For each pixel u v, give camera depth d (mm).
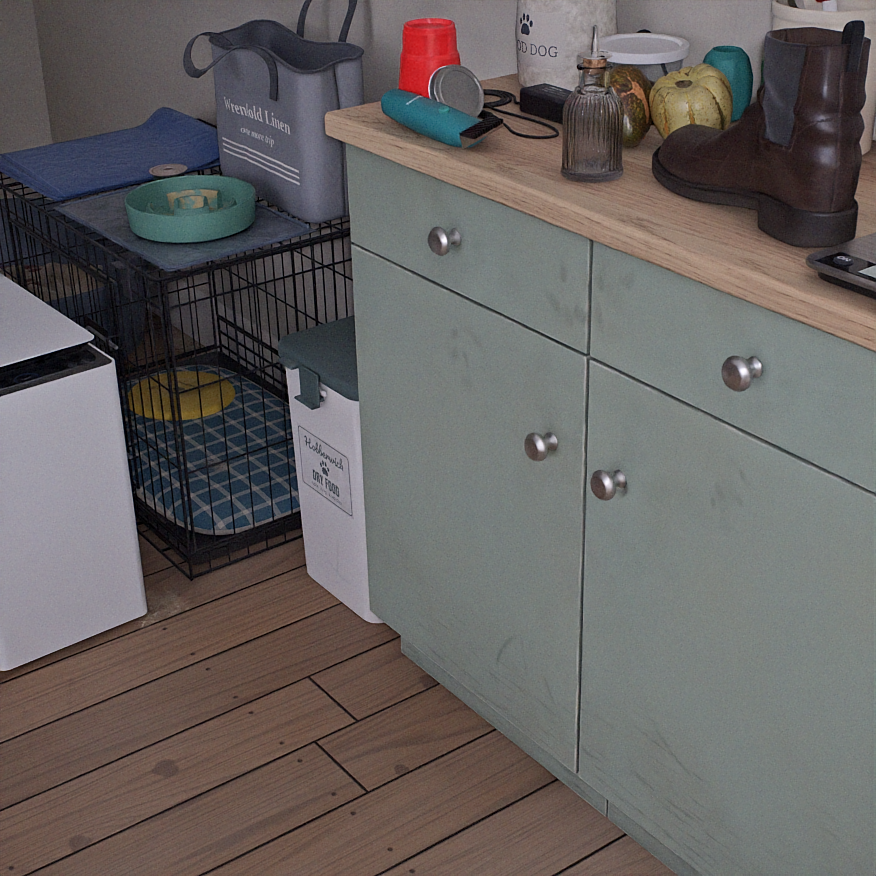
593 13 1853
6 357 2147
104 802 1989
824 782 1488
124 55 3271
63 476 2180
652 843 1867
